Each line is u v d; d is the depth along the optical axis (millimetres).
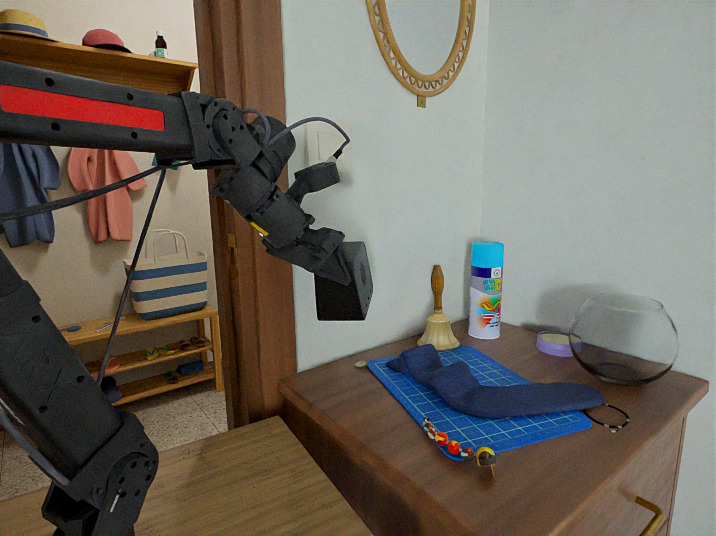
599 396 617
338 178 548
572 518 412
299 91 672
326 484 501
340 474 601
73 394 326
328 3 681
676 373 706
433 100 853
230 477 516
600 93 762
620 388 659
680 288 704
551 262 876
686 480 733
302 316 737
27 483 1659
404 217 851
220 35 588
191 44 2285
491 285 847
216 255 683
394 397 642
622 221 761
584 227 814
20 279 291
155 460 392
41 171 1914
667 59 678
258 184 485
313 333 756
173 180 2329
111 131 336
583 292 832
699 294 685
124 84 2108
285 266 687
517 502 430
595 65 763
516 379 686
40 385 305
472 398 612
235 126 435
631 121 729
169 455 559
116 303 2246
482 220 997
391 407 614
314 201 718
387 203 818
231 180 472
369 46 740
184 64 2032
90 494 342
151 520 452
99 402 345
